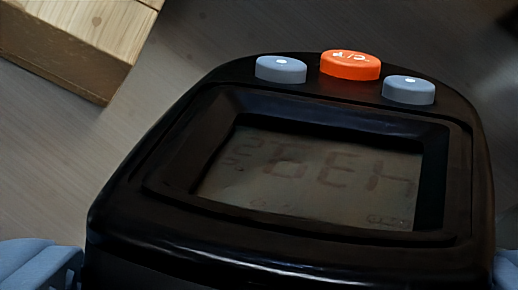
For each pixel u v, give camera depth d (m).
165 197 0.101
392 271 0.091
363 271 0.091
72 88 0.363
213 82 0.133
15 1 0.322
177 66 0.385
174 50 0.386
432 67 0.425
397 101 0.133
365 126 0.127
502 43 0.441
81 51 0.334
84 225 0.355
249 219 0.098
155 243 0.093
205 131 0.119
